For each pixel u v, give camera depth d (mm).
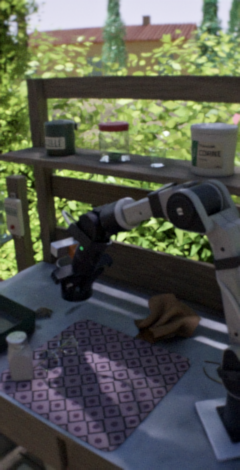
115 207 774
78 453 777
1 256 2464
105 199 1204
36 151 1190
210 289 1096
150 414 775
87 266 901
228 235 611
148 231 1972
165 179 885
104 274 1307
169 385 844
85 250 872
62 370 896
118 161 1027
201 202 626
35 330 1041
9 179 1426
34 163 1101
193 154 873
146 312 1107
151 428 743
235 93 887
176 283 1155
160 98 996
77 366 907
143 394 822
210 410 764
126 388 840
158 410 784
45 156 1116
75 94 1140
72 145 1115
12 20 2449
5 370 897
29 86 1192
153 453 691
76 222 857
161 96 993
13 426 865
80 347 970
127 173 937
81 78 1110
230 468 654
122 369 895
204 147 843
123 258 1239
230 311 649
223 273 637
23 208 1460
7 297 1085
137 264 1215
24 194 1450
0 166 2484
